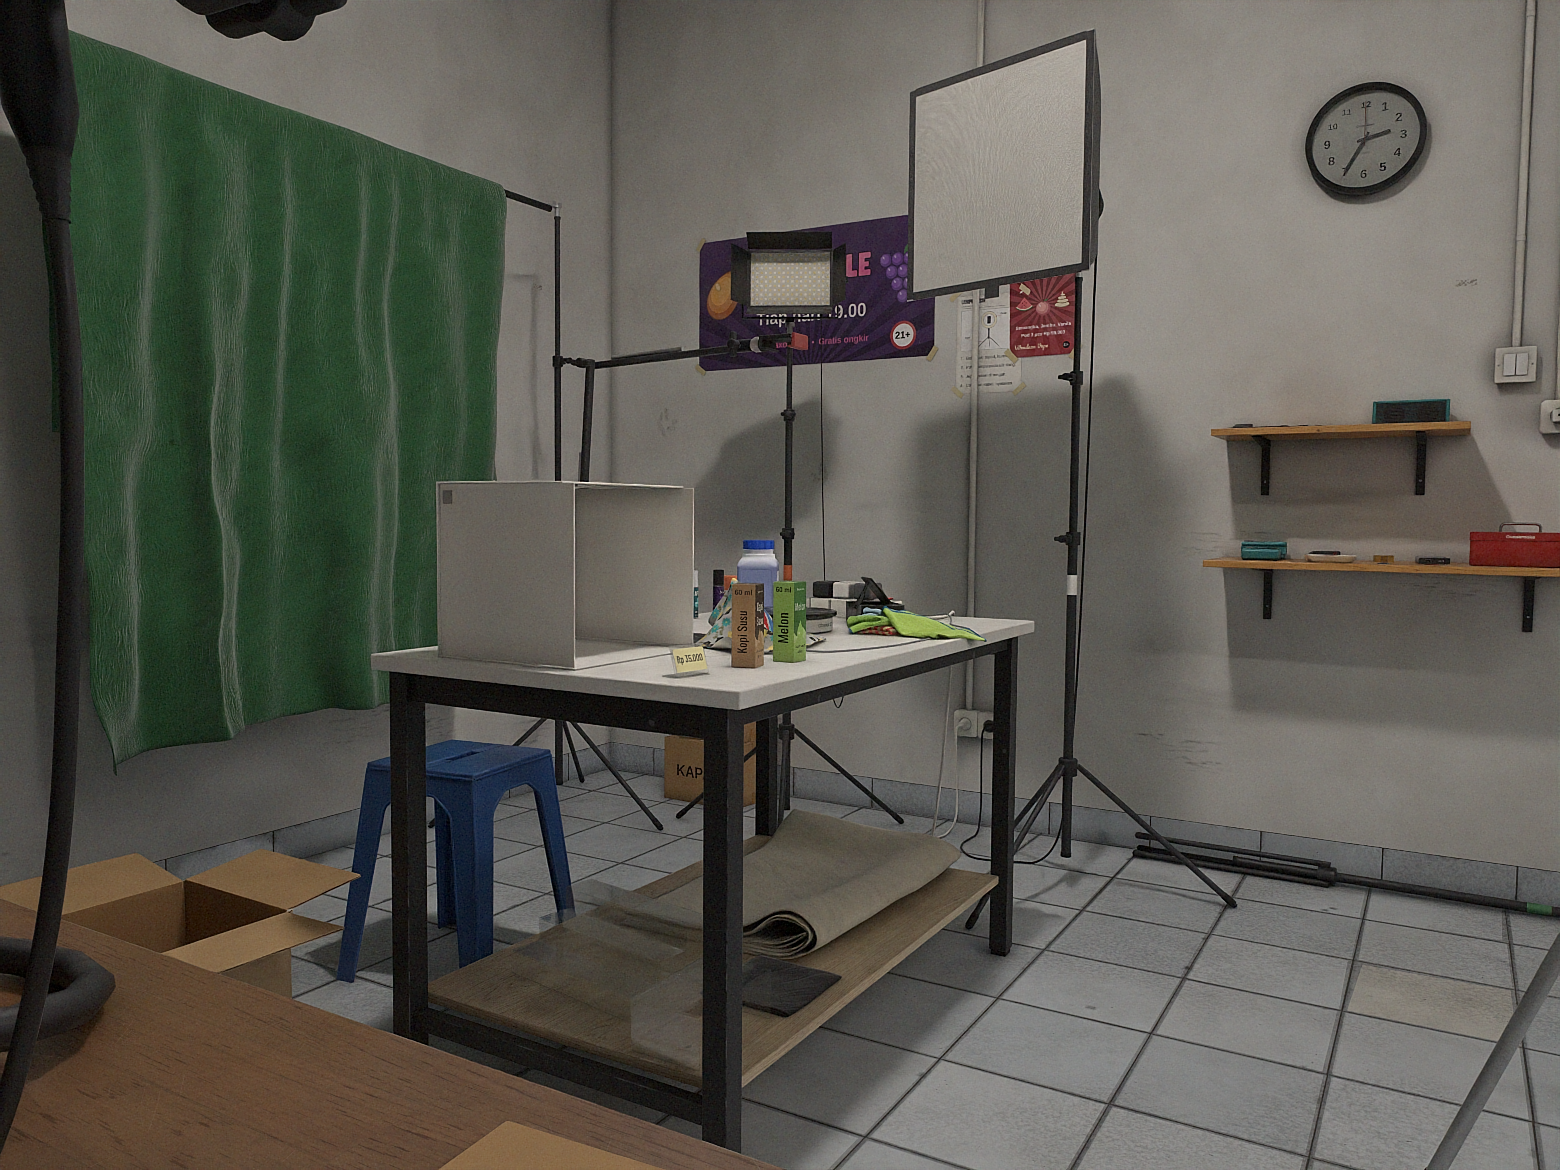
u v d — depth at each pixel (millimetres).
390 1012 2201
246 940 1766
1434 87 2881
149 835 2797
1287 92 3053
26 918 601
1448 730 2927
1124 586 3329
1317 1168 1697
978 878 2479
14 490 2507
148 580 2514
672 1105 1582
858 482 3754
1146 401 3274
